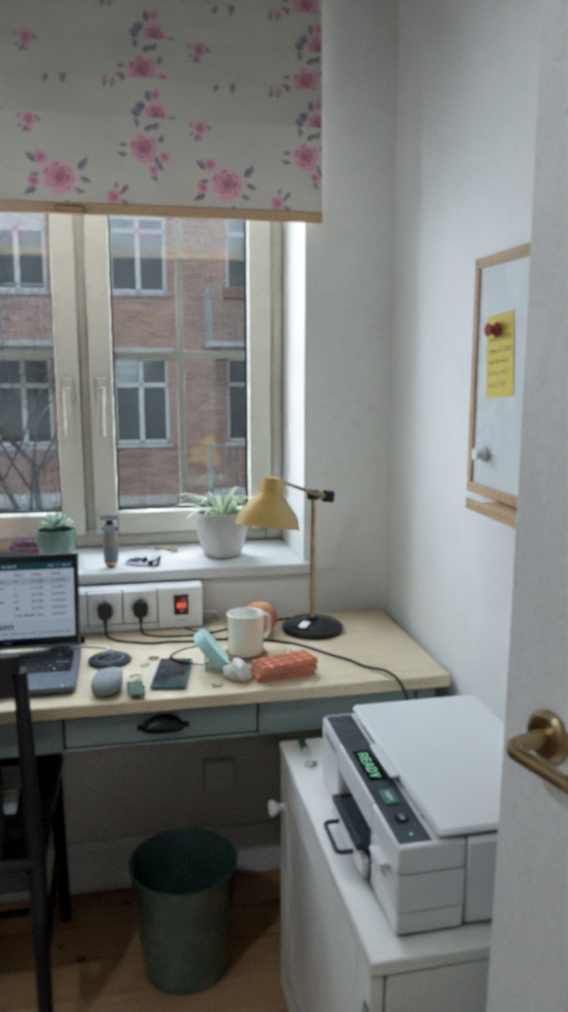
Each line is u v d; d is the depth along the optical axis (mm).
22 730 1380
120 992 1711
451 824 1008
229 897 1718
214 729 1559
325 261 1898
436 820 1017
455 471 1612
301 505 2020
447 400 1640
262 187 1793
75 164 1704
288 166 1796
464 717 1319
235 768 2086
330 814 1290
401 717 1320
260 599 2016
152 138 1726
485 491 1436
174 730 1519
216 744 2062
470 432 1490
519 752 694
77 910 1974
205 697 1511
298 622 1873
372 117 1861
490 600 1473
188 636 1843
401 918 1000
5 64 1647
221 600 1996
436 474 1713
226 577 1963
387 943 997
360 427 1990
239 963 1798
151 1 1686
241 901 2012
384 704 1371
